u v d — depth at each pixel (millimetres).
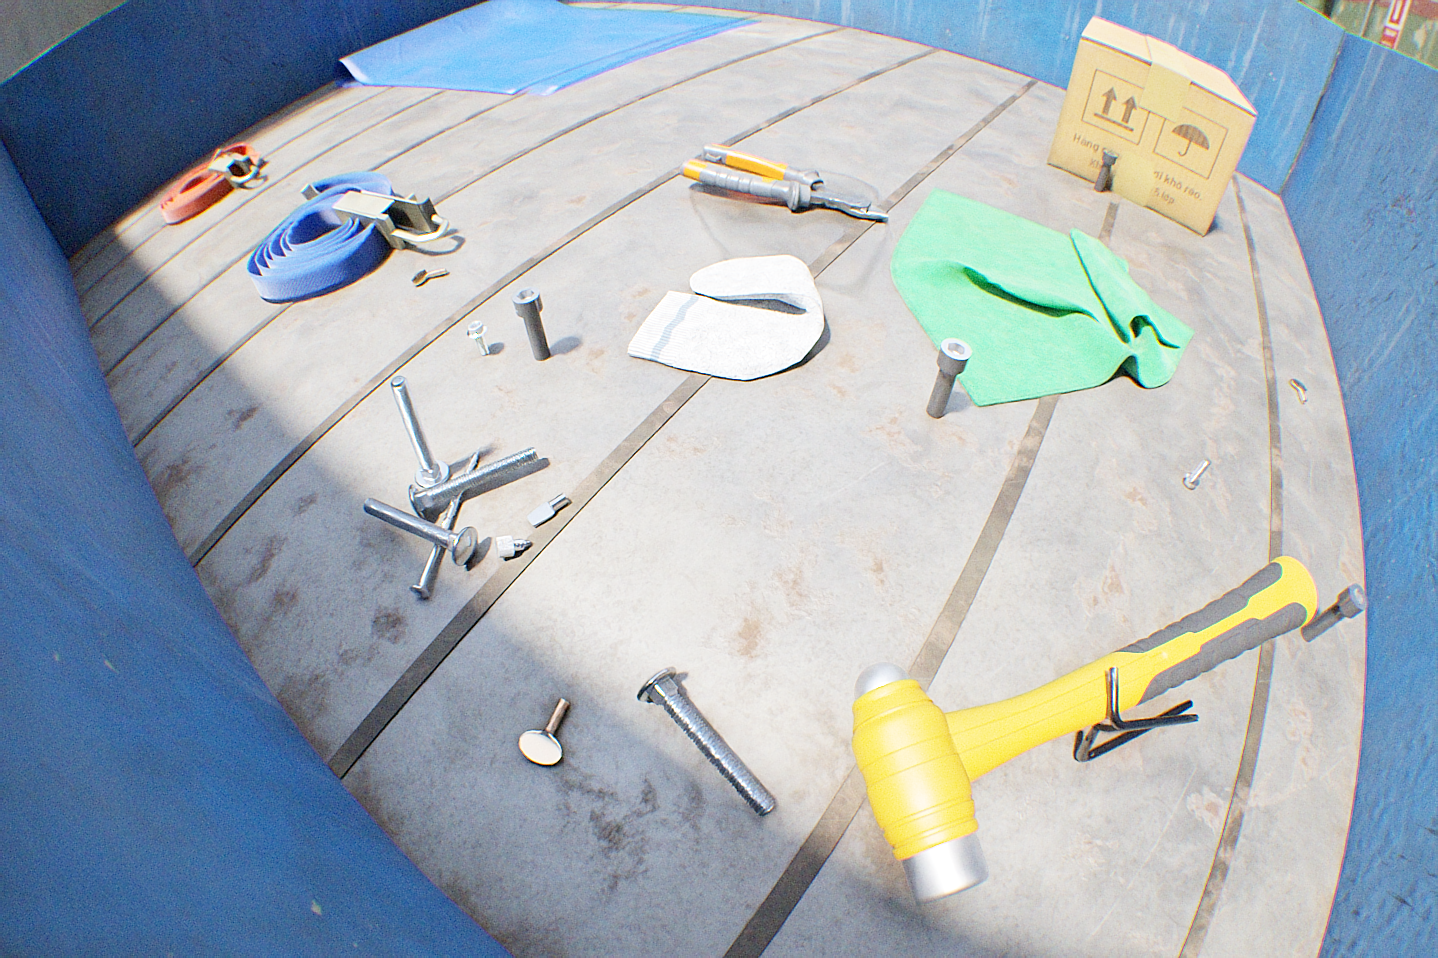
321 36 921
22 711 68
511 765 259
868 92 723
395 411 383
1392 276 328
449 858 233
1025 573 309
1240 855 211
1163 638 253
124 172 720
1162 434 365
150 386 426
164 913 68
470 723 269
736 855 238
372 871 181
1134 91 478
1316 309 489
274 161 731
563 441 363
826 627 296
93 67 529
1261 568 303
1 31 320
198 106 785
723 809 249
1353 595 232
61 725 80
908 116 671
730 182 504
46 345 261
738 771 249
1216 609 260
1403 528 262
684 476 347
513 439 365
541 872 232
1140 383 394
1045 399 379
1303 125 574
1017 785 248
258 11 758
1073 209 546
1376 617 266
